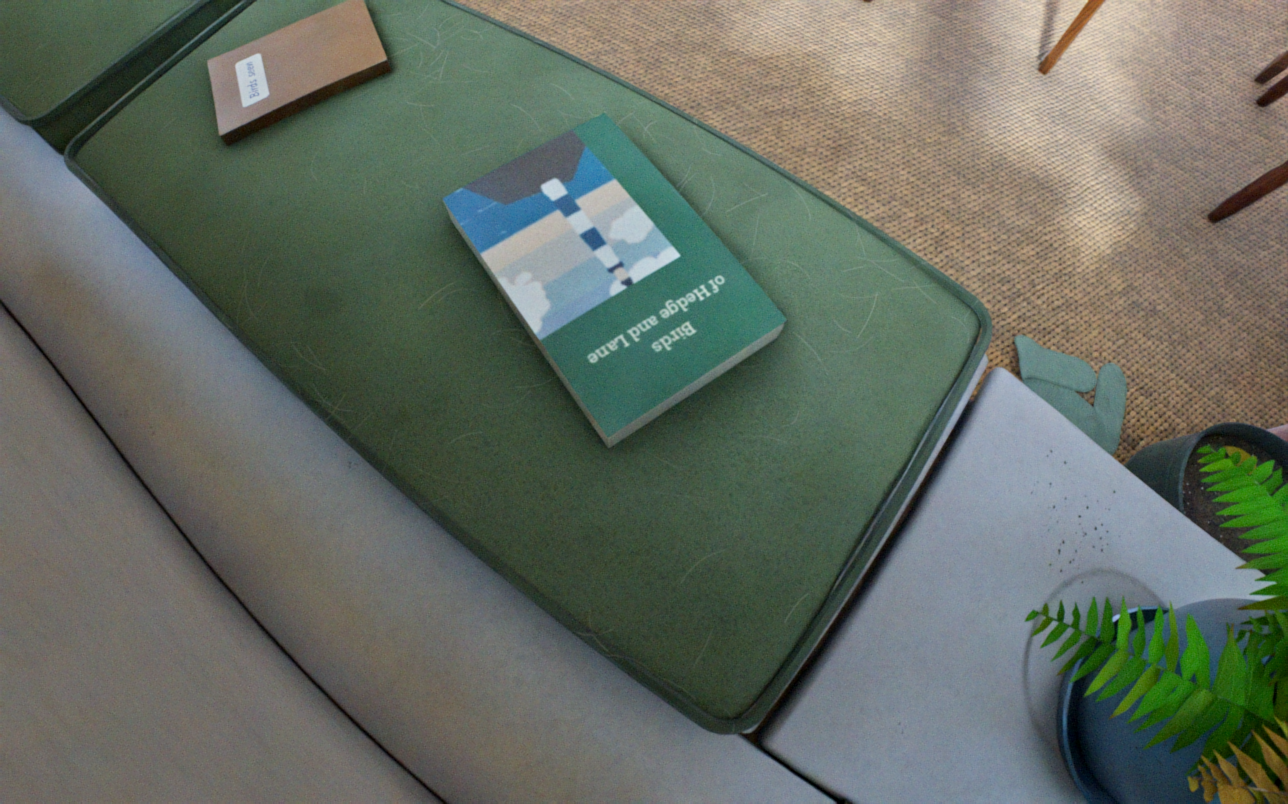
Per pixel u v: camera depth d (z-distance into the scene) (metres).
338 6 0.455
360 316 0.377
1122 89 1.115
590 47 1.098
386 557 0.390
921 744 0.356
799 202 0.410
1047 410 0.424
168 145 0.428
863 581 0.412
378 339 0.372
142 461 0.406
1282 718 0.212
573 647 0.376
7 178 0.487
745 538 0.343
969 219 0.993
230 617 0.352
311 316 0.377
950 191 1.010
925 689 0.367
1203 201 1.030
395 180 0.409
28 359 0.404
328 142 0.421
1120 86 1.118
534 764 0.354
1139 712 0.218
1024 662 0.371
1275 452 0.660
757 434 0.359
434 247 0.392
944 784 0.348
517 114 0.425
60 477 0.310
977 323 0.392
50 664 0.196
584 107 0.428
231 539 0.391
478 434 0.356
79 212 0.475
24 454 0.298
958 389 0.372
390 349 0.370
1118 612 0.379
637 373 0.342
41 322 0.440
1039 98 1.095
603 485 0.349
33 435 0.322
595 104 0.430
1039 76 1.115
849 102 1.066
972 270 0.962
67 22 0.476
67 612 0.226
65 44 0.469
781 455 0.356
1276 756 0.188
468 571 0.389
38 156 0.495
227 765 0.227
